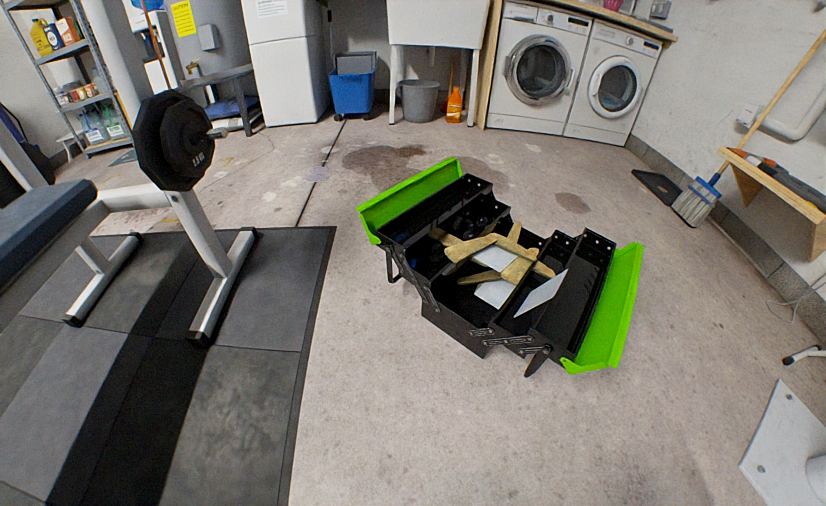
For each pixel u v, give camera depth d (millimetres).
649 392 555
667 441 460
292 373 595
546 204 1145
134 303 685
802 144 641
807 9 491
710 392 527
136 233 862
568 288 606
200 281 772
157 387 517
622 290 528
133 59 331
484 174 1303
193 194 572
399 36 1358
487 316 702
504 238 737
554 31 1309
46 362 486
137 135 355
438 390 591
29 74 1220
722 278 849
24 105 1241
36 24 957
